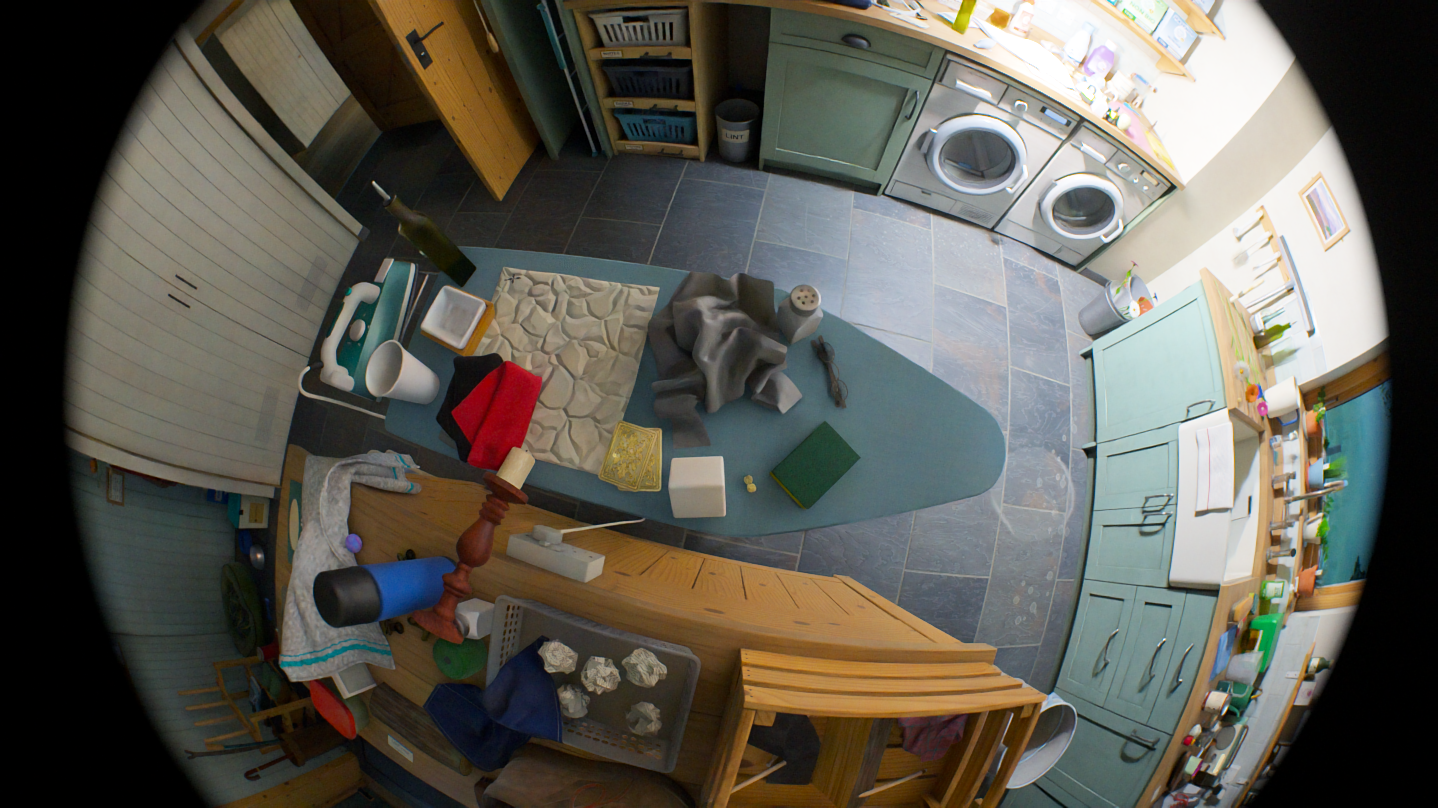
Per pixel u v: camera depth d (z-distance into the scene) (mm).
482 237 1710
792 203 1726
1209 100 440
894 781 428
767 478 551
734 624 537
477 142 1411
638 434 563
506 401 547
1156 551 837
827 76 1175
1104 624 967
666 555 1120
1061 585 1291
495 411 539
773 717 343
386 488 687
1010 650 1234
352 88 1506
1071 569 1306
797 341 599
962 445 559
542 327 607
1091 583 1126
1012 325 1584
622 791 391
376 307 554
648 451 556
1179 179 781
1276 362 532
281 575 496
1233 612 395
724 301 573
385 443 1458
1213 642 403
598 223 1706
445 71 1018
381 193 389
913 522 1389
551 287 624
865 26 916
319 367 460
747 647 510
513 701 421
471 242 1705
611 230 1694
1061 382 1520
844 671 456
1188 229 962
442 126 1994
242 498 1121
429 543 539
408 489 760
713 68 1455
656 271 629
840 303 1600
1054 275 1664
